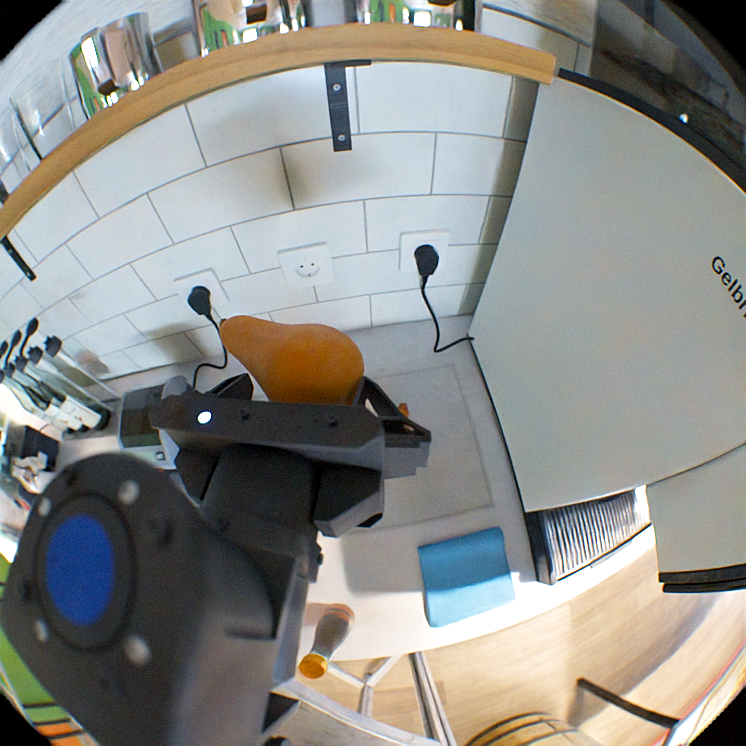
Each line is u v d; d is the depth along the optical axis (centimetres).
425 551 41.1
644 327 17.2
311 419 11.1
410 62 19.9
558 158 20.8
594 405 25.3
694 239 9.7
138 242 33.5
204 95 19.0
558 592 36.1
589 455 26.4
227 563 5.1
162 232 33.8
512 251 36.3
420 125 27.9
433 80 22.1
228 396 16.6
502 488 46.9
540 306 32.9
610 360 22.2
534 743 34.4
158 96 7.4
